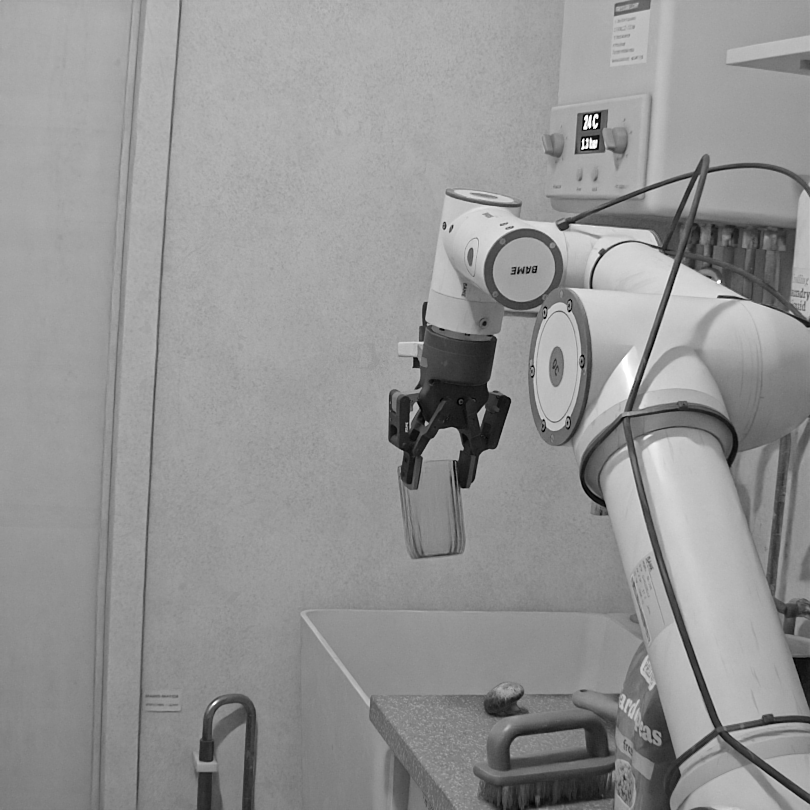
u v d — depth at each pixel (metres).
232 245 2.413
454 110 2.467
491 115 2.482
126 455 2.393
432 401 1.730
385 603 2.536
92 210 2.456
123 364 2.376
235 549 2.469
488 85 2.475
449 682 2.535
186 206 2.390
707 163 1.297
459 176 2.482
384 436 2.503
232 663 2.490
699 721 1.020
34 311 2.453
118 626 2.421
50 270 2.451
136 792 2.459
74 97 2.428
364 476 2.503
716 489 1.121
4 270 2.435
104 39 2.428
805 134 2.064
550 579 2.596
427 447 2.521
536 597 2.594
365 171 2.447
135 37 2.407
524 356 2.540
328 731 2.252
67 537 2.506
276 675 2.508
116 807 2.453
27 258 2.441
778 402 1.219
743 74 2.033
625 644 2.484
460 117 2.471
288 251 2.434
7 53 2.395
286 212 2.426
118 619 2.419
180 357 2.415
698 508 1.105
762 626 1.052
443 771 1.647
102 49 2.429
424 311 1.809
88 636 2.532
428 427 1.731
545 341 1.247
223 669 2.487
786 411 1.229
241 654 2.491
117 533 2.404
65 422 2.485
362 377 2.484
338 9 2.407
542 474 2.571
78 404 2.486
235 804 2.518
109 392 2.464
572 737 1.791
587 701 1.830
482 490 2.551
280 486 2.474
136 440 2.394
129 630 2.425
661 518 1.107
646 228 2.563
